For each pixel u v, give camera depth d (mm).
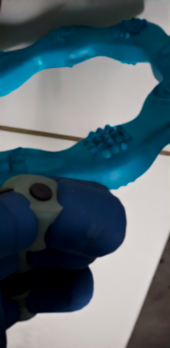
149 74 255
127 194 296
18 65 226
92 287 150
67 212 111
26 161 171
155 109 176
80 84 259
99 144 166
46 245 116
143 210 302
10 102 265
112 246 114
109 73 255
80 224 112
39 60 231
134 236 314
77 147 171
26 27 243
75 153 169
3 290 146
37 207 109
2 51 234
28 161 171
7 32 244
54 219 111
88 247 114
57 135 275
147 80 257
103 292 341
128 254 322
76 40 228
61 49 227
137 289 339
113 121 270
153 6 236
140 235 313
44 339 371
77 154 168
